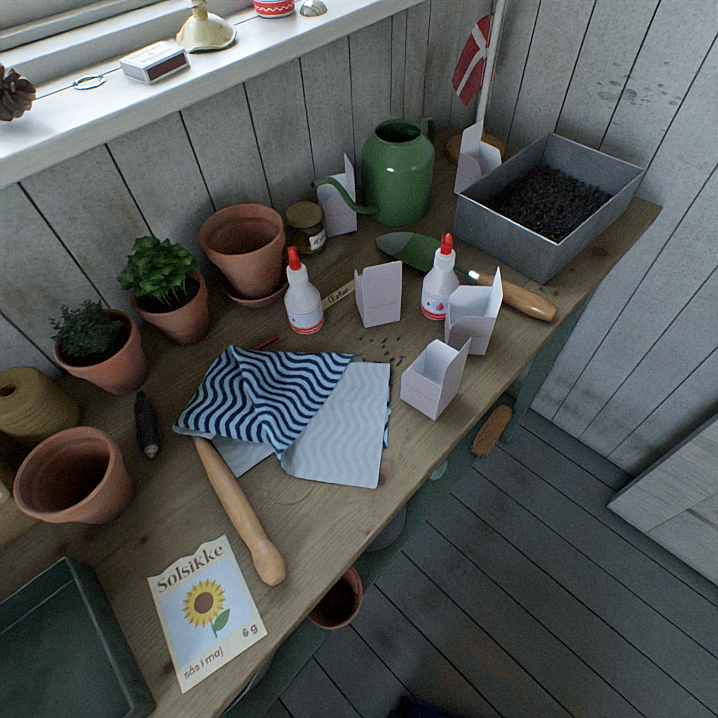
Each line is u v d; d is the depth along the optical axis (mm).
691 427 1108
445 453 510
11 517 449
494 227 653
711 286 874
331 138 729
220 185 625
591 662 1101
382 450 510
